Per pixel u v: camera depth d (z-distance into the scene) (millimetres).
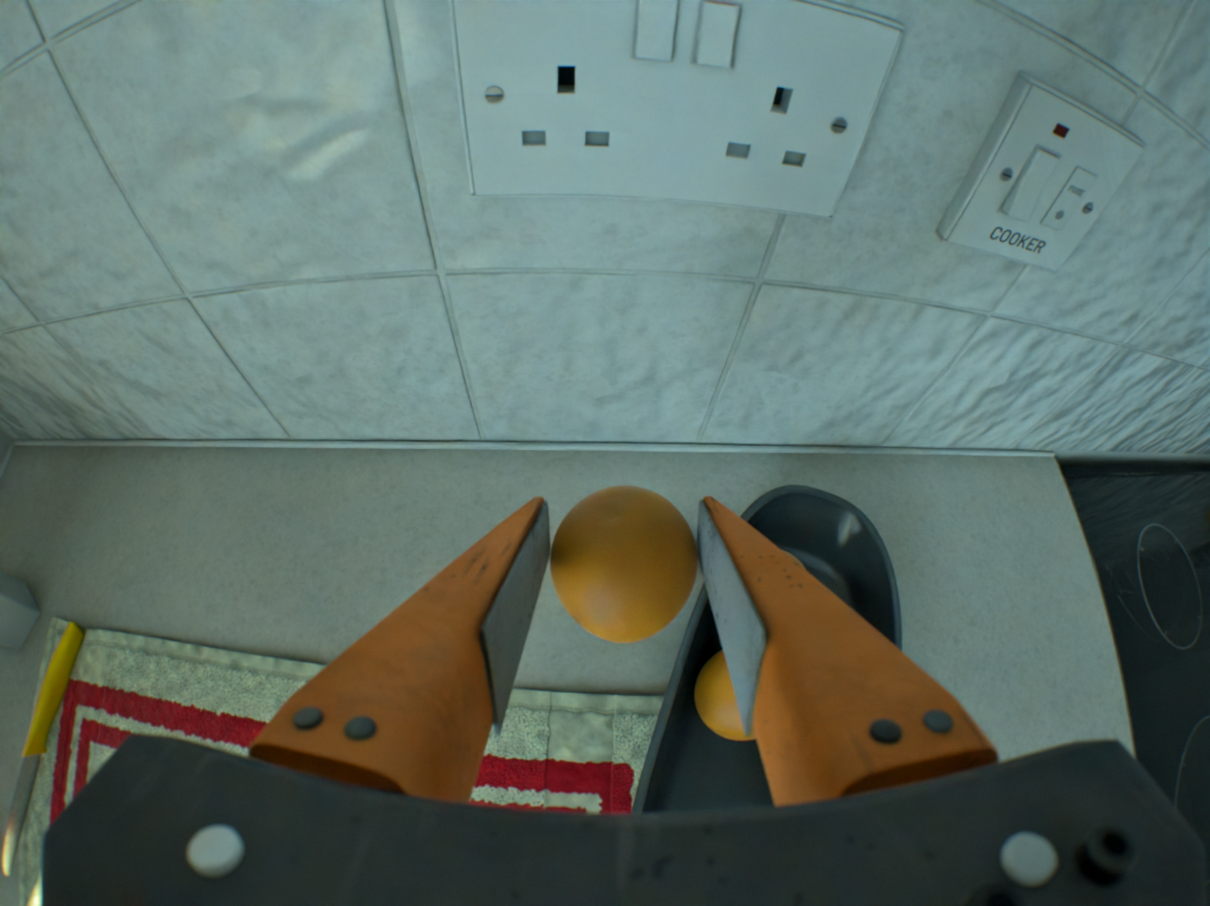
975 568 317
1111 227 168
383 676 69
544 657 282
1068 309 223
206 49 112
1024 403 309
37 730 190
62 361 239
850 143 153
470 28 121
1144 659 285
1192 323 211
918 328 249
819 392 304
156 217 168
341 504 322
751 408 319
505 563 116
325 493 325
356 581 296
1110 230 170
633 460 351
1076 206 155
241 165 157
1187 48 79
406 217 192
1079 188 147
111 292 199
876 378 290
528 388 299
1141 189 144
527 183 173
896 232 196
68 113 111
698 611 249
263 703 247
